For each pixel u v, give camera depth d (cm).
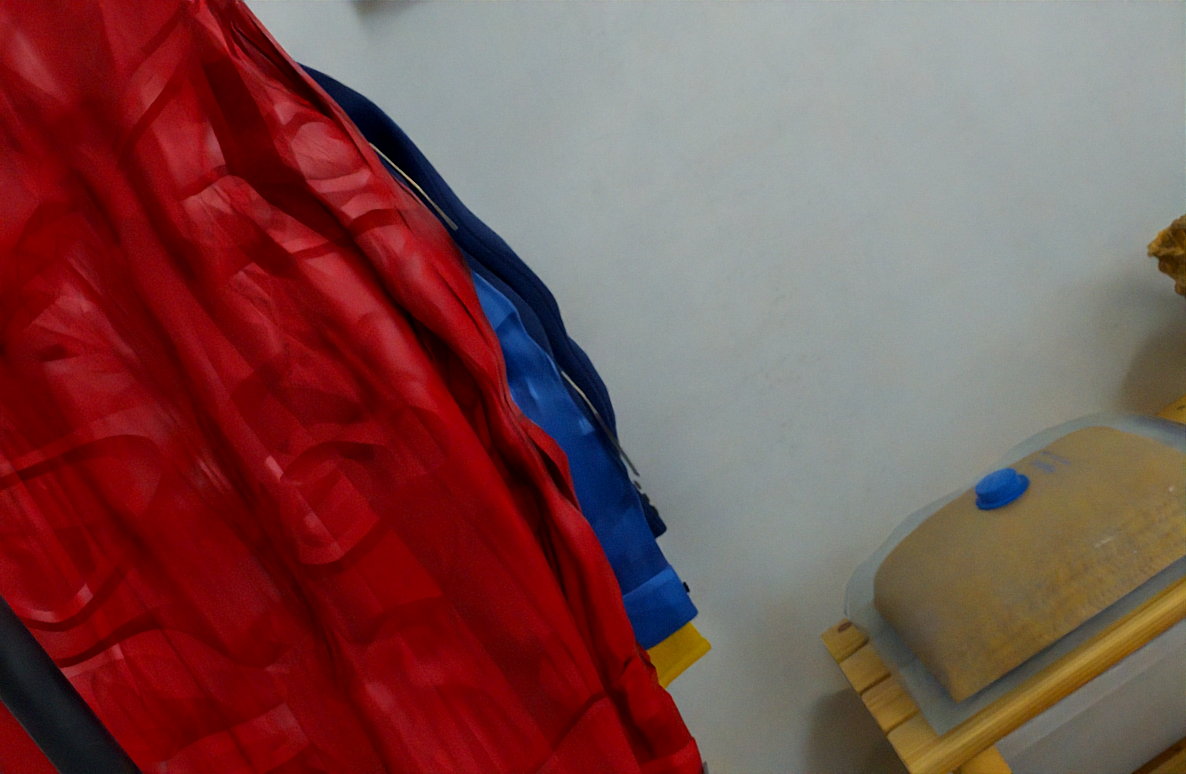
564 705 61.1
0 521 63.5
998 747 145.9
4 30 56.6
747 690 144.9
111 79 56.6
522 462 59.8
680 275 137.1
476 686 61.4
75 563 64.3
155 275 58.1
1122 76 135.1
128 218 58.2
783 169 135.6
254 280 58.1
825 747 146.2
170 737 65.6
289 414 58.7
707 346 138.4
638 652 62.0
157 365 62.4
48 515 63.8
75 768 47.4
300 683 65.4
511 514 60.1
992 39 134.1
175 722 65.6
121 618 64.8
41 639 62.8
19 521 63.7
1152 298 138.9
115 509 63.9
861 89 134.5
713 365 138.8
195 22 56.1
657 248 136.6
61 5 56.6
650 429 139.7
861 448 140.7
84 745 47.7
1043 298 138.6
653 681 62.1
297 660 65.2
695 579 142.6
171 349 60.9
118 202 58.3
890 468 141.2
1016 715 99.5
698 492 141.0
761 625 143.7
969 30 133.9
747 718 145.4
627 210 135.8
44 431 63.0
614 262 136.7
